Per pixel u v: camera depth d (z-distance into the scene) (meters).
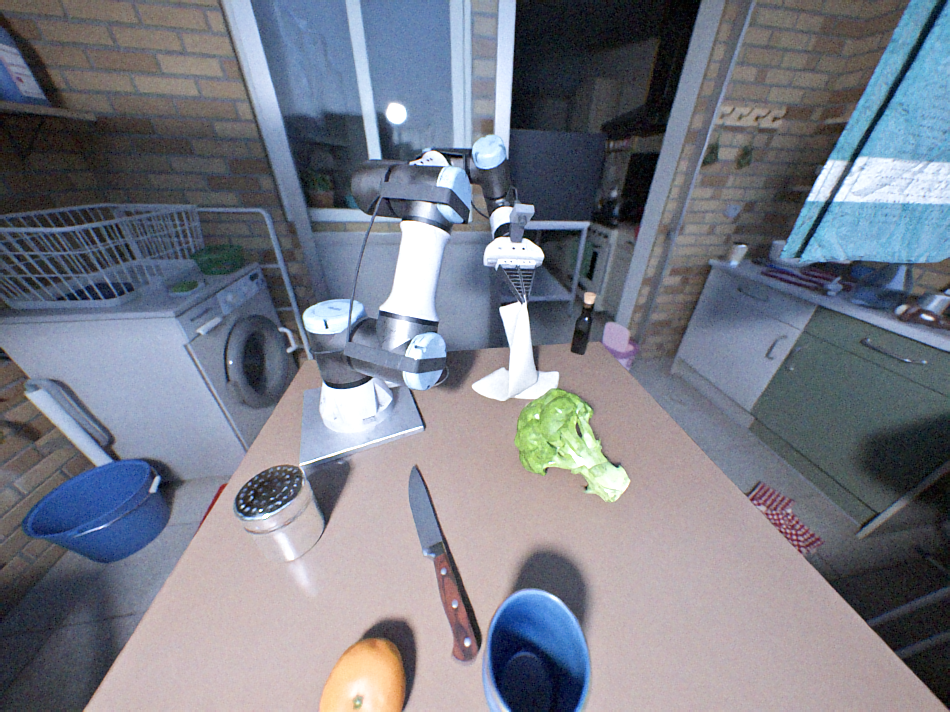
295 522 0.343
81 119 1.122
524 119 7.466
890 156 0.315
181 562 0.360
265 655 0.295
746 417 1.768
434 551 0.365
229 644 0.301
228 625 0.313
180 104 1.240
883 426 1.170
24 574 1.019
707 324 1.914
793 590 0.355
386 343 0.417
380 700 0.245
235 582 0.345
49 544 1.088
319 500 0.431
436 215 0.416
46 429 1.097
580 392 0.656
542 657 0.292
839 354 1.286
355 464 0.484
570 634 0.254
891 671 0.299
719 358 1.846
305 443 0.499
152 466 1.305
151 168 1.327
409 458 0.497
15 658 0.893
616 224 2.654
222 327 1.231
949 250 0.393
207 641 0.303
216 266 1.291
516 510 0.427
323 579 0.350
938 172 0.340
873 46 1.478
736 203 1.876
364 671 0.254
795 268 1.696
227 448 1.324
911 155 0.323
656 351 2.405
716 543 0.397
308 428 0.527
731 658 0.304
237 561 0.363
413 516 0.407
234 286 1.313
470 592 0.344
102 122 1.229
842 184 0.327
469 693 0.278
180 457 1.306
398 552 0.377
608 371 0.727
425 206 0.411
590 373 0.718
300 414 0.574
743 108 1.593
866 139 0.332
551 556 0.378
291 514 0.335
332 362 0.468
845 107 1.592
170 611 0.322
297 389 0.636
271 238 1.508
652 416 0.599
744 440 1.709
